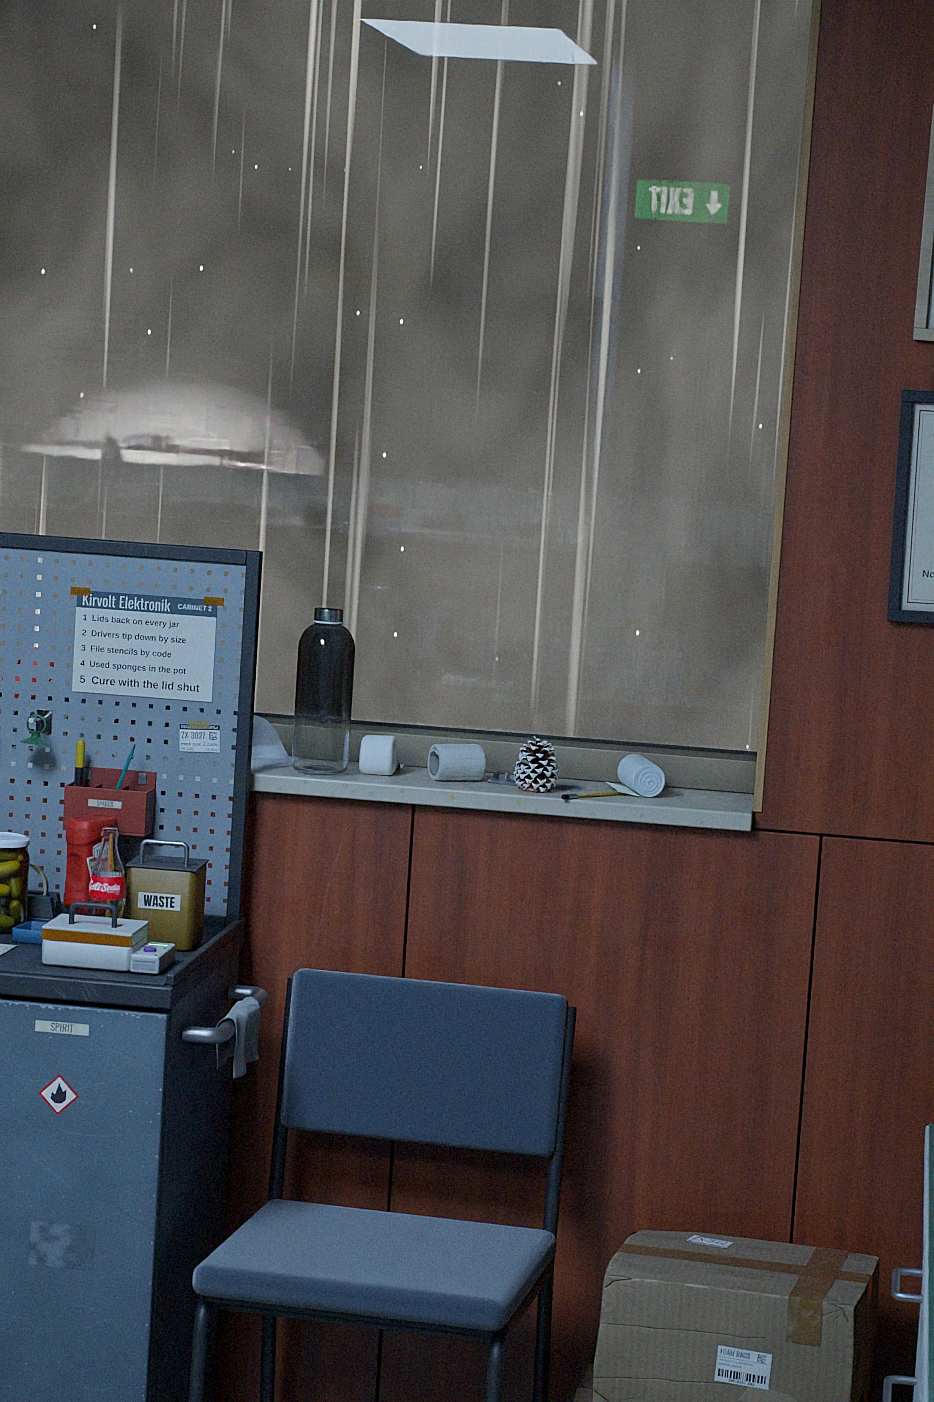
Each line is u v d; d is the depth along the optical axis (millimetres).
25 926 4862
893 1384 5031
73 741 5045
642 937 5014
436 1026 4940
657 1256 4832
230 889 5029
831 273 4882
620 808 4977
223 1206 5084
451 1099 4932
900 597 4906
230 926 4976
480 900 5042
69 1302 4645
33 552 5025
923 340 4868
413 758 5232
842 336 4889
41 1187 4635
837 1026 4989
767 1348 4687
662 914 5007
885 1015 4978
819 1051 4996
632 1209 5057
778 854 4975
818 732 4950
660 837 4996
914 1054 4978
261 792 5071
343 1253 4726
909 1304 5015
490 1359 4569
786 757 4960
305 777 5039
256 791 5072
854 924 4971
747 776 5166
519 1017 4917
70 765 5050
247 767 5008
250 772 5032
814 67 4854
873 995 4977
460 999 4934
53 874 5070
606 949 5023
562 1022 4910
